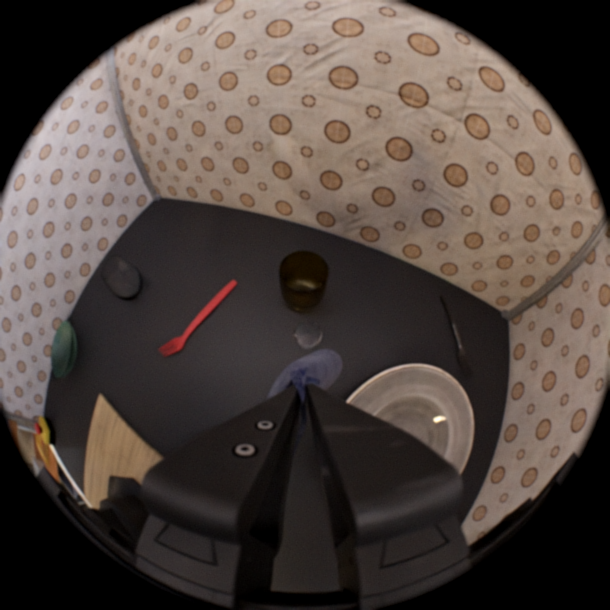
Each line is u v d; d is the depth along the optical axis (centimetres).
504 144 11.7
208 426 27.9
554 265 17.9
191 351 33.6
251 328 35.9
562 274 16.1
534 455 9.9
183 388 30.5
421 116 16.8
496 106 7.3
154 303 37.6
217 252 43.6
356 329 36.2
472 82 6.6
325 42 10.4
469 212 25.7
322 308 37.9
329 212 41.5
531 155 8.9
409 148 22.6
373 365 33.3
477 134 13.8
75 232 30.1
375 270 42.1
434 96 12.8
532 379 21.5
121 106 19.7
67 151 13.5
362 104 19.2
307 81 18.0
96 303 37.1
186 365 32.4
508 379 29.9
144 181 47.6
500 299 35.8
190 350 33.6
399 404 28.0
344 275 41.3
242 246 44.4
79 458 16.7
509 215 20.3
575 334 10.8
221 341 34.7
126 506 12.0
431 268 41.5
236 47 11.9
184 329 35.4
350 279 40.9
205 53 12.2
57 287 28.2
